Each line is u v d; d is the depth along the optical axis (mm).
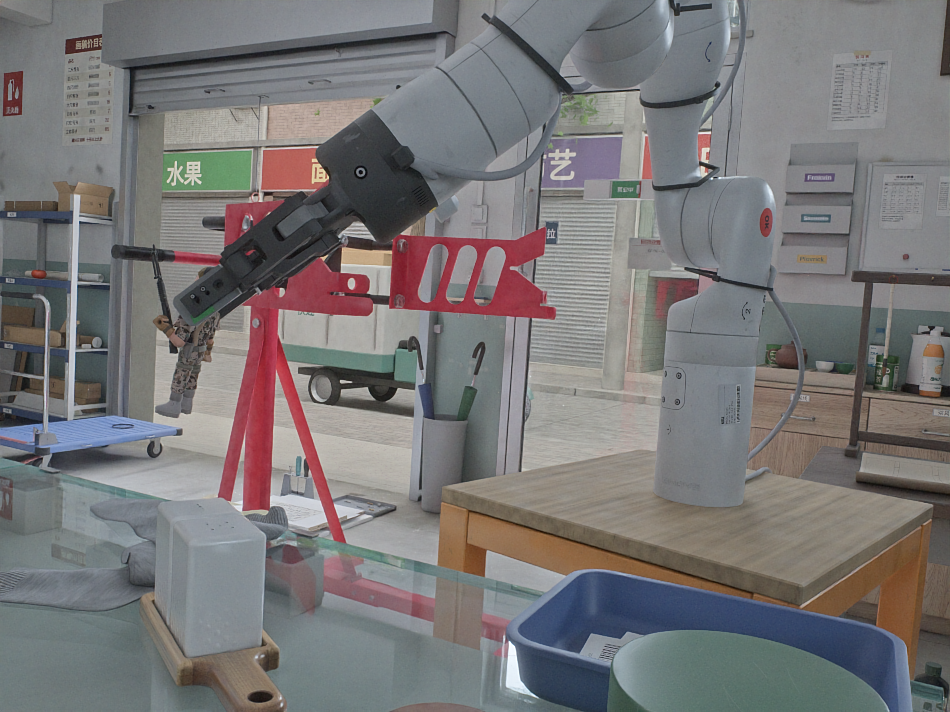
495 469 4011
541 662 445
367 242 2526
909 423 2758
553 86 512
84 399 5251
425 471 3938
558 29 493
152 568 574
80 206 5025
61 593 554
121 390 5244
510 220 3927
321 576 657
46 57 5519
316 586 719
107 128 5250
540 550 753
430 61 4038
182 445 5132
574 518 741
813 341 3306
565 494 832
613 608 569
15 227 5742
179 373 526
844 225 3190
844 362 3254
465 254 4049
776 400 2958
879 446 2804
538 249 2436
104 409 5359
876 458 1572
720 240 798
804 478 1424
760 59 3364
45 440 4063
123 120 5056
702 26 728
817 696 307
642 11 503
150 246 5281
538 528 752
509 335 3951
